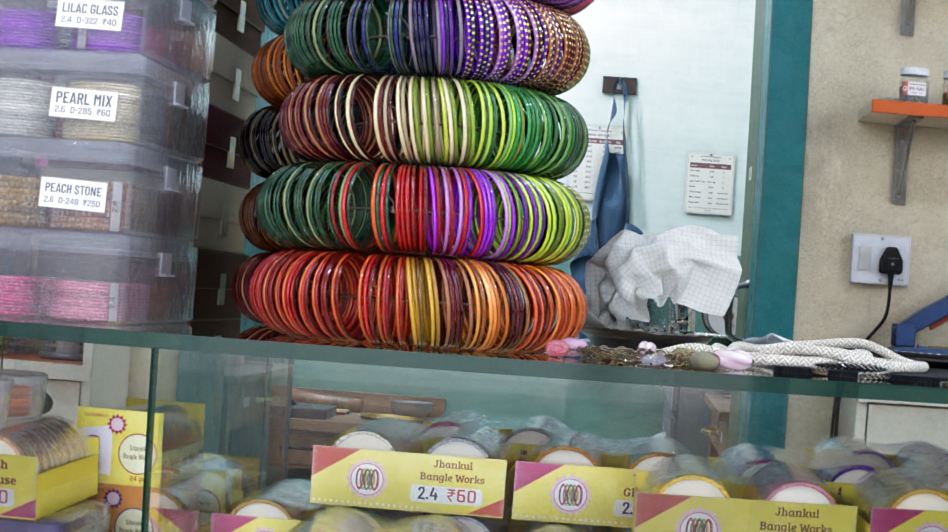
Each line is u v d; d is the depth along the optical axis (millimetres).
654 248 1803
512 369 1379
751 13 6701
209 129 1817
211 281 1870
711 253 1827
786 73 3257
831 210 3259
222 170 1900
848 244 3256
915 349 3121
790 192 3253
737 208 6697
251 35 1984
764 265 3256
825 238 3259
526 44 1508
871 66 3256
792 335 3250
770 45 3260
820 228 3260
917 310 3244
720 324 6215
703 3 6715
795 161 3253
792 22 3257
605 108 6740
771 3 3273
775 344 1693
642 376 1371
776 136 3257
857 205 3255
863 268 3225
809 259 3261
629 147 6731
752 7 6701
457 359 1382
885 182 3252
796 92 3255
